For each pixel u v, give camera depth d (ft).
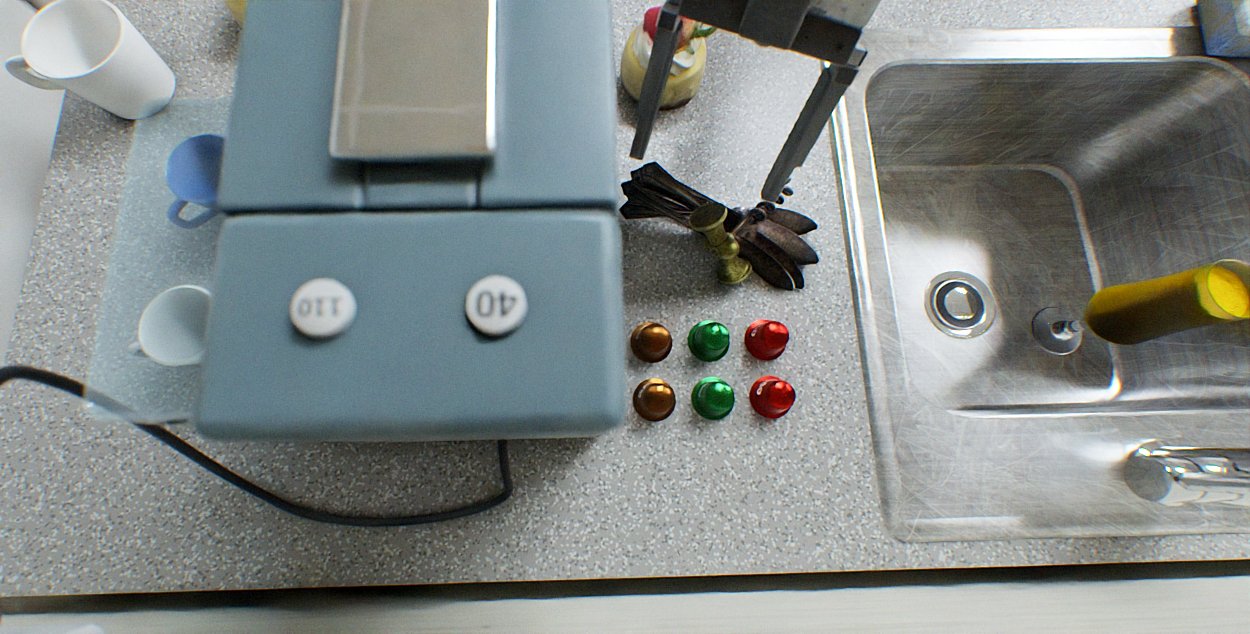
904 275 2.017
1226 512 1.293
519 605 1.251
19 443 1.292
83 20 1.391
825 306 1.402
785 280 1.375
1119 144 1.915
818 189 1.478
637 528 1.271
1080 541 1.281
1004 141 1.968
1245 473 1.093
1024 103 1.764
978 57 1.574
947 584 1.335
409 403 0.533
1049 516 1.284
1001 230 2.065
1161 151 1.810
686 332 1.381
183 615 1.238
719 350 1.304
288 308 0.553
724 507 1.285
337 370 0.539
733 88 1.546
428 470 1.293
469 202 0.585
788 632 1.038
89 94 1.356
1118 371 1.942
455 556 1.251
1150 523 1.280
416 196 0.584
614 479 1.295
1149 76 1.654
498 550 1.255
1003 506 1.289
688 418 1.331
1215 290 1.470
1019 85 1.679
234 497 1.272
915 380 1.928
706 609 1.188
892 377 1.355
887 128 1.875
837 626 1.063
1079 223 2.076
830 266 1.428
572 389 0.539
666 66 1.098
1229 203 1.630
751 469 1.306
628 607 1.216
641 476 1.298
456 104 0.576
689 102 1.533
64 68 1.396
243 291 0.556
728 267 1.339
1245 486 0.980
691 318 1.389
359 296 0.557
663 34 1.053
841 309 1.401
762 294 1.407
